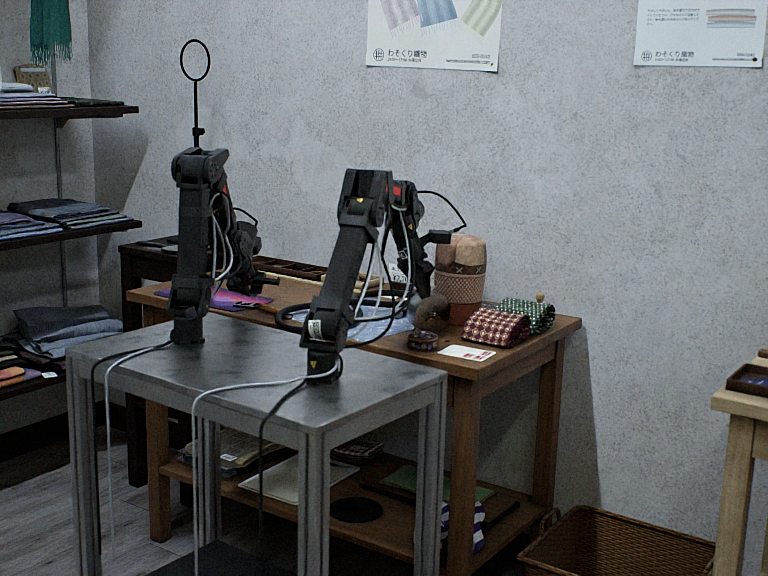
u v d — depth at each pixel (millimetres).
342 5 2844
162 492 2863
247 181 3169
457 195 2742
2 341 3322
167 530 2905
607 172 2486
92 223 3191
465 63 2654
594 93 2468
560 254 2598
